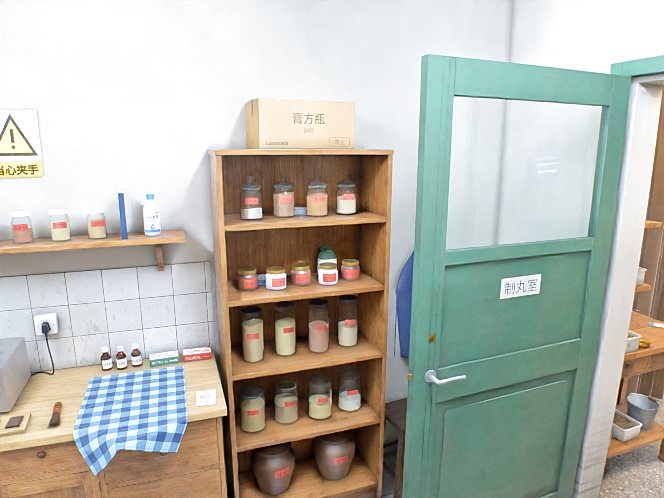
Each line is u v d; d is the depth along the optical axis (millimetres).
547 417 2011
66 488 1654
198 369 2065
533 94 1616
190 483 1807
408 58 2294
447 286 1663
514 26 2422
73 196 1928
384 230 2103
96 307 2045
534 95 1618
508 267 1751
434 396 1734
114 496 1714
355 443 2664
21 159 1830
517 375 1876
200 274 2170
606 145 1796
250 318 2294
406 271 2527
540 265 1811
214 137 2069
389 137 2349
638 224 1957
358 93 2247
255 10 2012
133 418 1678
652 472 2577
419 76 2333
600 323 2052
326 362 2126
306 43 2115
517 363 1861
